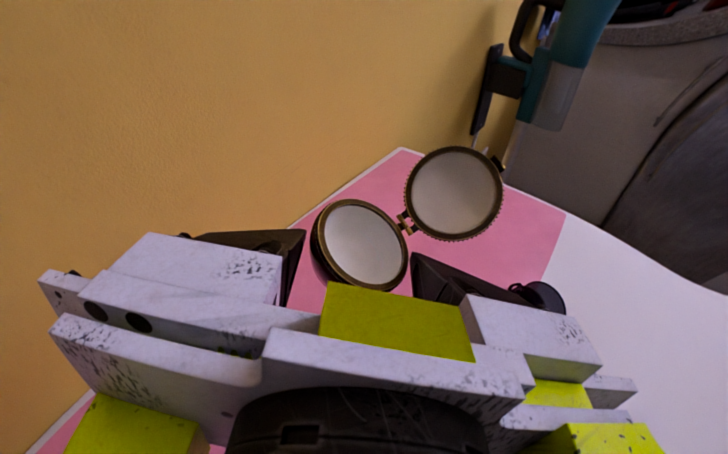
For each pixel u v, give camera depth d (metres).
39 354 0.199
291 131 0.295
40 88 0.120
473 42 0.478
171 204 0.238
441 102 0.513
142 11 0.137
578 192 1.104
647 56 0.641
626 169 0.881
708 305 0.233
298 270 0.323
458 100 0.566
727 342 0.207
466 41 0.457
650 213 0.869
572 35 0.405
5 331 0.166
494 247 0.317
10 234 0.146
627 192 0.905
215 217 0.282
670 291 0.252
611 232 1.055
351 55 0.292
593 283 0.274
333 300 0.052
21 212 0.147
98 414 0.059
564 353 0.067
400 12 0.302
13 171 0.131
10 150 0.124
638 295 0.256
